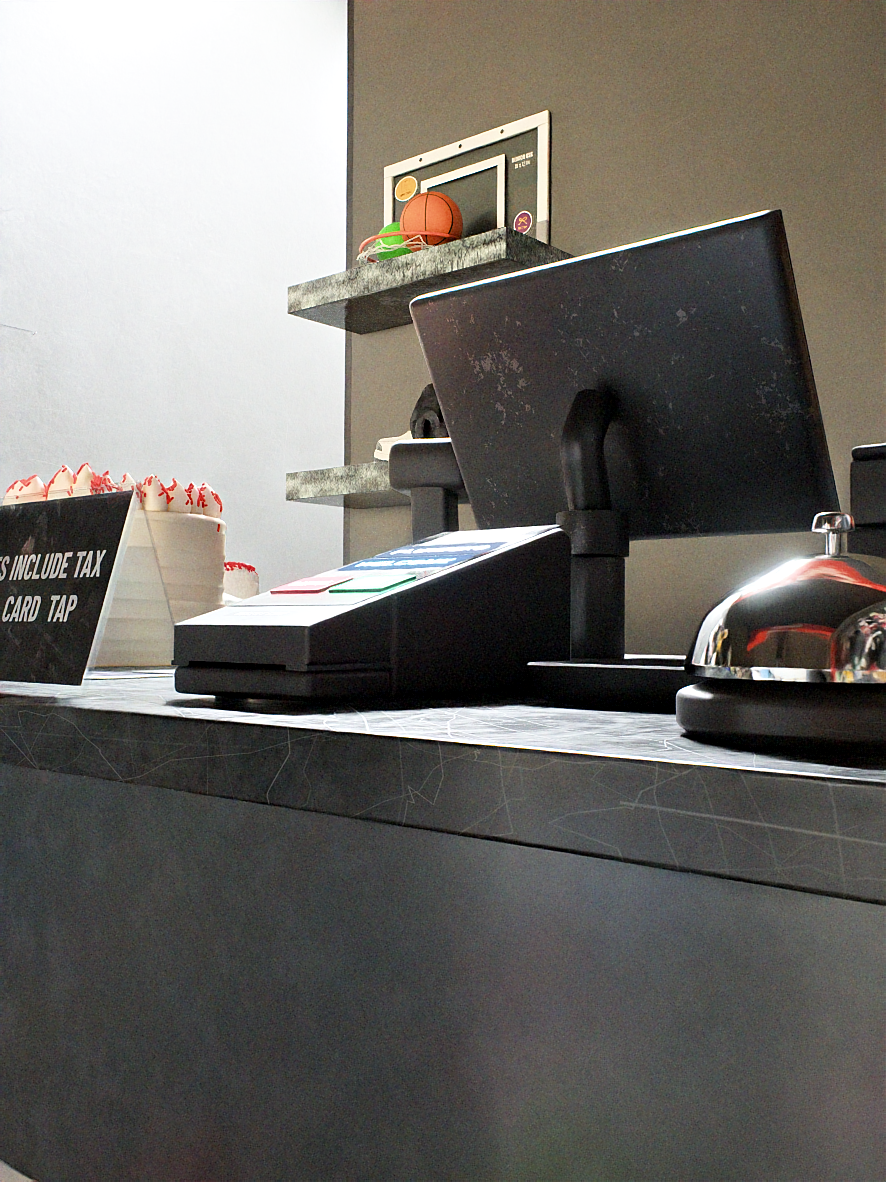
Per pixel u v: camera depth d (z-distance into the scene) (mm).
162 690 523
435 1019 311
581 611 737
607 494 746
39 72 3316
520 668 511
